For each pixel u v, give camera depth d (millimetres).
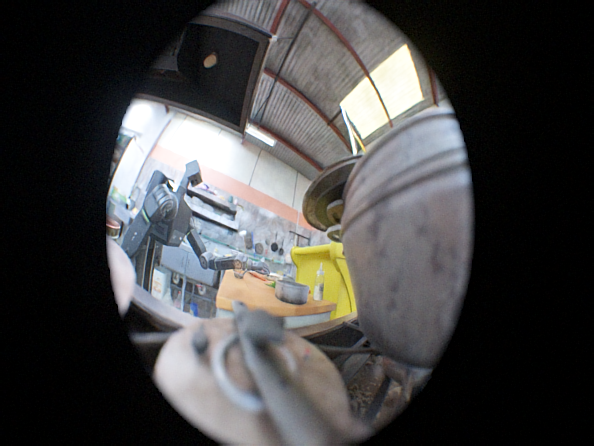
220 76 606
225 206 1774
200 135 1856
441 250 60
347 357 277
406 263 111
